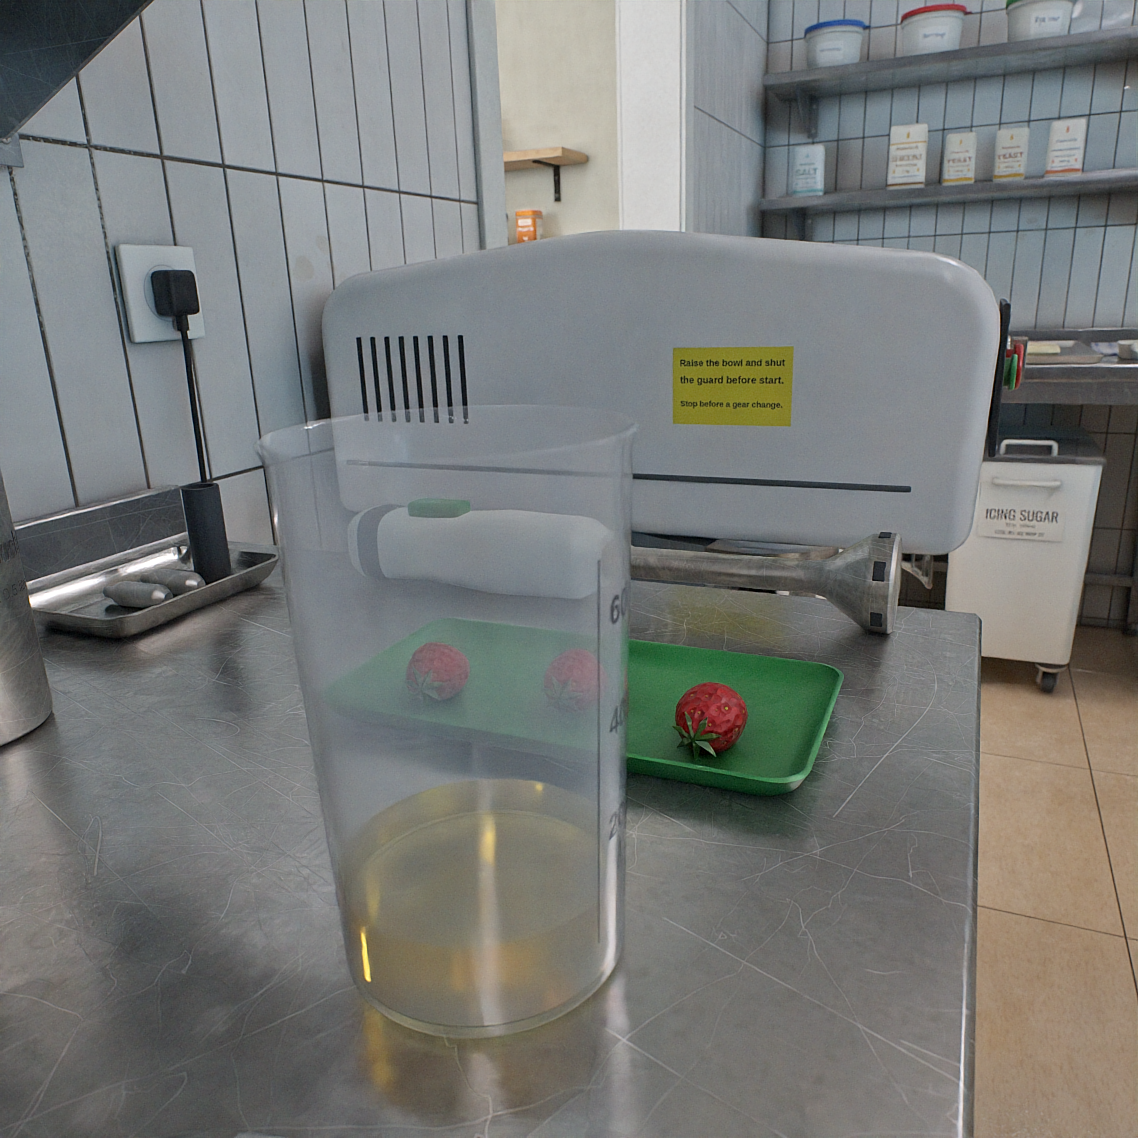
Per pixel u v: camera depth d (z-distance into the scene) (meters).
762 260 0.780
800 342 0.786
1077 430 2.694
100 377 0.794
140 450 0.839
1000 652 2.478
